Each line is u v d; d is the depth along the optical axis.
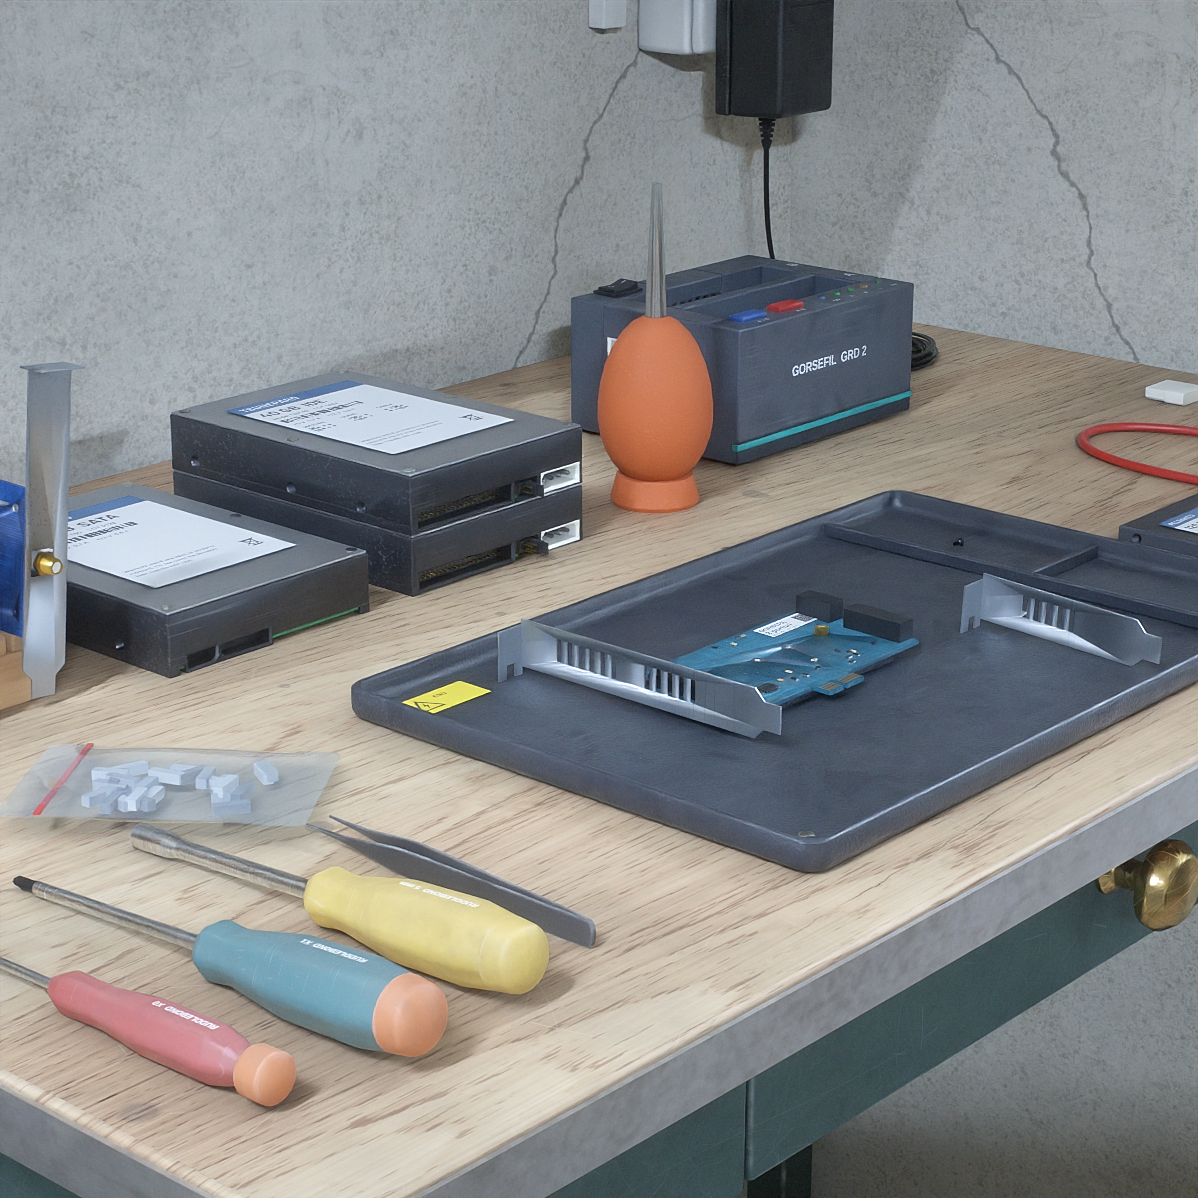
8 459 1.241
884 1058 0.930
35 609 0.975
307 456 1.128
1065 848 0.886
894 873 0.854
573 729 0.961
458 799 0.910
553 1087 0.726
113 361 1.274
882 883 0.847
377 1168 0.688
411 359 1.419
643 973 0.789
